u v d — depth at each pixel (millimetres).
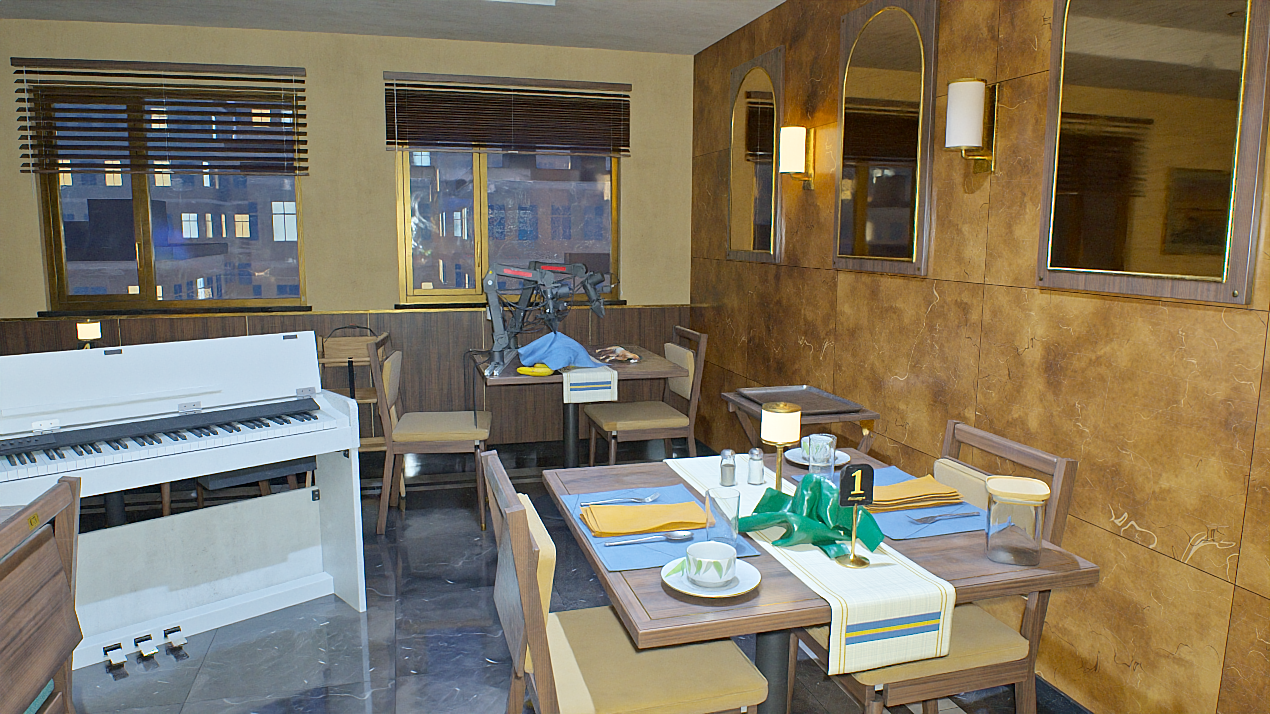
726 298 4555
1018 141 2356
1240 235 1699
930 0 2683
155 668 2525
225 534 2876
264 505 2963
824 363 3515
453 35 4431
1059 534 1780
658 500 1877
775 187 3863
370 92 4458
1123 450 2039
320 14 3980
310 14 3978
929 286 2791
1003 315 2446
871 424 2920
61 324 4193
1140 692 2001
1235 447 1749
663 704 1557
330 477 3002
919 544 1619
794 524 1578
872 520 1614
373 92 4462
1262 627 1695
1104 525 2103
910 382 2917
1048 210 2227
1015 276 2391
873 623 1372
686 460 2203
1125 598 2042
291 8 3865
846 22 3195
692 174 5010
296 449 2698
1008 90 2385
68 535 1587
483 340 4821
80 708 2295
